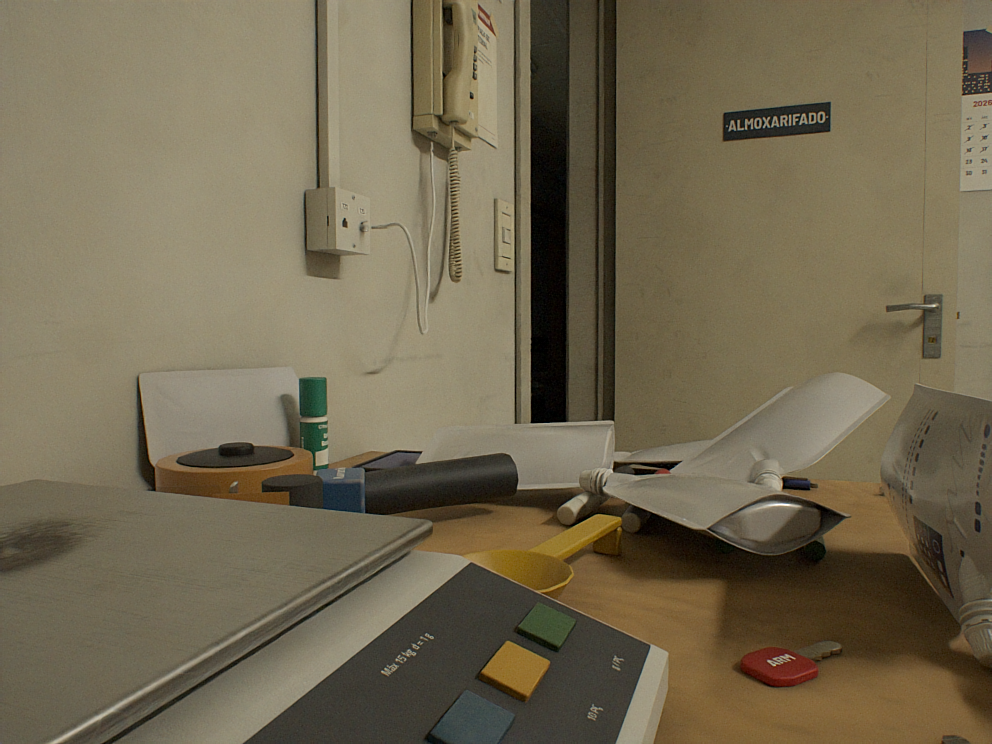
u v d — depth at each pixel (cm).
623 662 25.0
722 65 205.1
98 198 49.8
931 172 186.9
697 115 208.4
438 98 92.3
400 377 92.3
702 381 212.1
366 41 82.9
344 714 18.3
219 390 59.4
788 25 197.9
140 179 53.2
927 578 40.6
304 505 40.1
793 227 200.4
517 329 133.6
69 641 18.0
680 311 213.4
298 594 21.4
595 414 229.1
